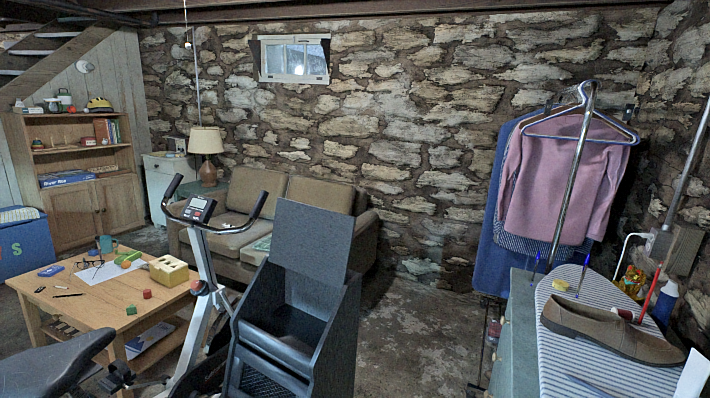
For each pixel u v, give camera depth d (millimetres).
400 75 2450
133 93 3484
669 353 743
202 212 1251
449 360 1975
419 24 2306
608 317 824
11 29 4087
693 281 1108
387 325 2248
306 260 1092
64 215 2826
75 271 1843
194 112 3381
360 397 1696
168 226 2590
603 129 1450
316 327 1190
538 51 2054
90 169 3136
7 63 3239
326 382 1020
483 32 2135
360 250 2409
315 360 935
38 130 2809
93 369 967
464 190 2464
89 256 2010
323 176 2925
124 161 3350
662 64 1640
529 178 1643
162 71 3440
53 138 2912
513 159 1630
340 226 1025
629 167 1814
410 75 2416
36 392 810
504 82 2176
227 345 1480
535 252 1772
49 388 825
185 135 3529
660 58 1658
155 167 3225
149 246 3153
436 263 2693
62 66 2917
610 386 685
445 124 2385
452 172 2460
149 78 3544
